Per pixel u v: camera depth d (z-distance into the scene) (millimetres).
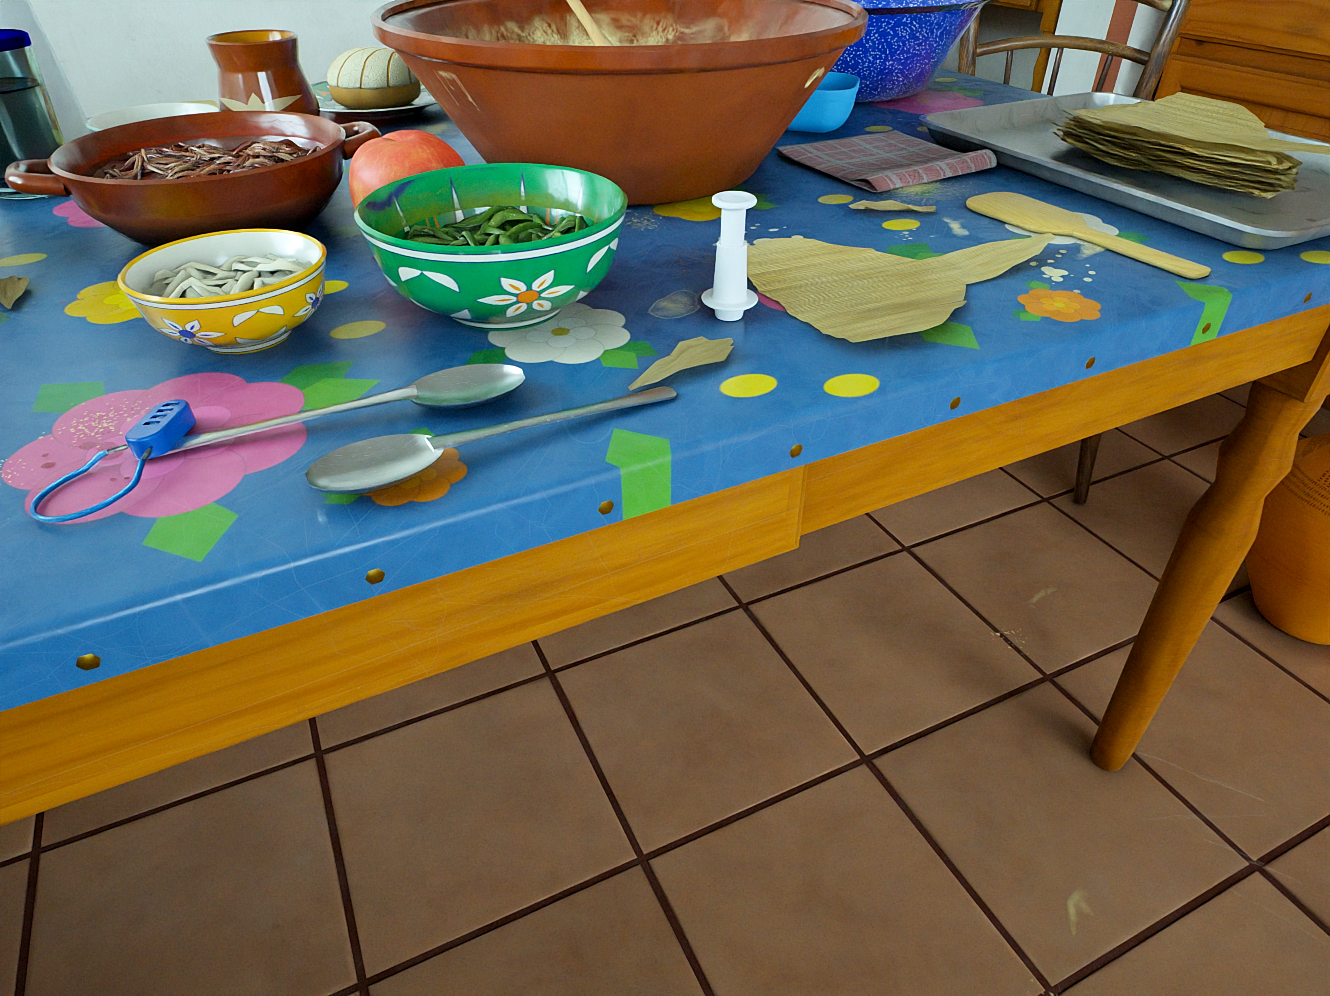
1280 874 1046
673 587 510
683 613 1409
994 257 606
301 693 425
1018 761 1178
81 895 1023
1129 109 816
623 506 419
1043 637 1367
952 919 1002
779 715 1240
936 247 637
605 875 1046
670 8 878
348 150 654
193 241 520
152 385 467
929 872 1048
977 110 900
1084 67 2097
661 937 984
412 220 549
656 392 454
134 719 389
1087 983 944
